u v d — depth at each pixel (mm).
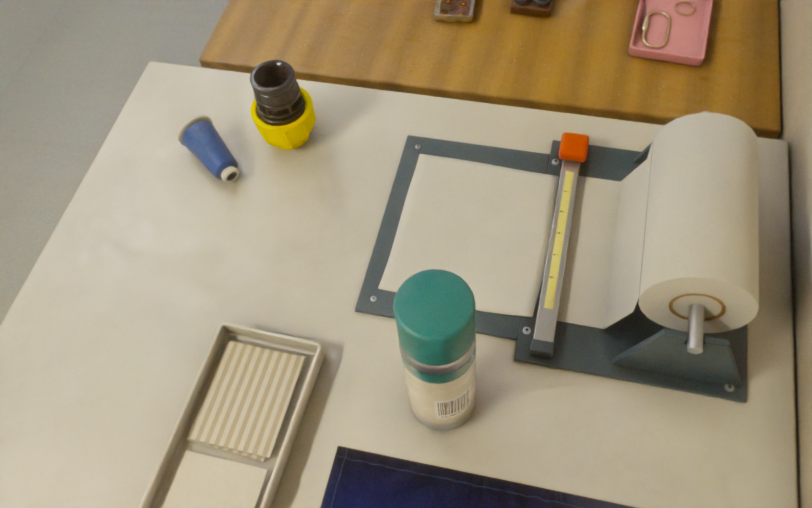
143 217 797
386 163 813
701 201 620
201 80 898
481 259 735
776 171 773
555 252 722
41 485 654
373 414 667
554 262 716
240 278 750
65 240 789
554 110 878
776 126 829
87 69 2226
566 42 918
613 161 789
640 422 647
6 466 665
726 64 882
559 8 950
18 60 2267
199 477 637
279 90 755
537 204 766
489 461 638
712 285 588
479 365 684
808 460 608
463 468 637
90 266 770
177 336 721
